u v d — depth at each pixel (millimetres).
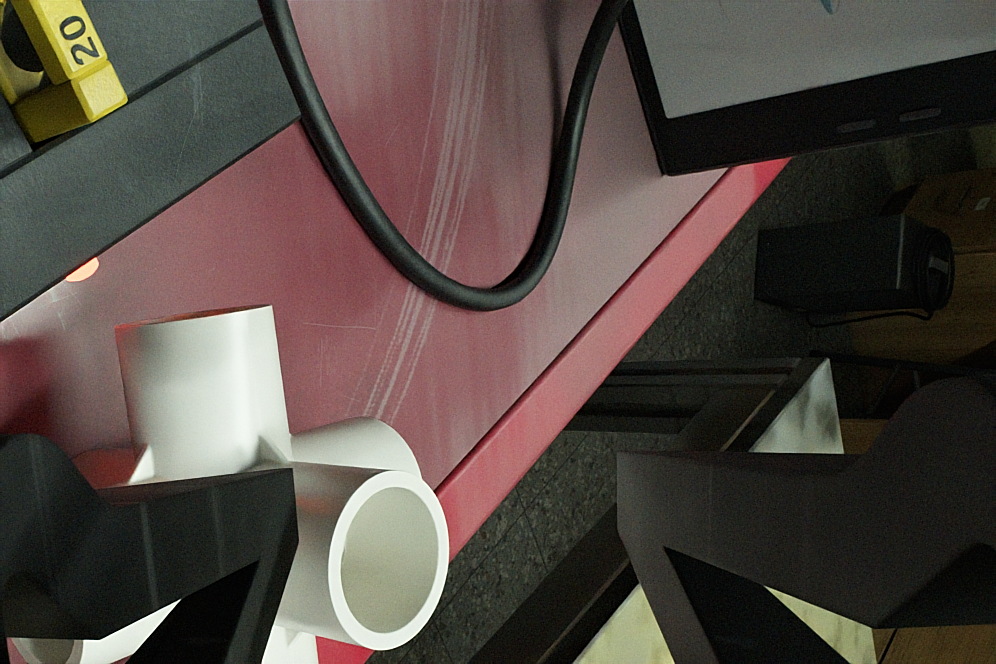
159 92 186
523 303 348
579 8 359
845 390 2782
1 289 168
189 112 191
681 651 104
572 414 374
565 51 356
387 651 1620
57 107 162
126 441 247
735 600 100
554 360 363
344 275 292
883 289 2178
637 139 390
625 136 384
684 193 415
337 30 284
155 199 187
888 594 63
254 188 268
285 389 279
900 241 2157
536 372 356
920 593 60
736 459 93
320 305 286
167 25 187
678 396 705
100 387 241
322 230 285
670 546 105
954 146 3249
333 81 284
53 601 70
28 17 153
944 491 57
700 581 103
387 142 300
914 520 60
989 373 2320
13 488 65
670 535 105
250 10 199
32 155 171
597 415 760
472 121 325
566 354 367
